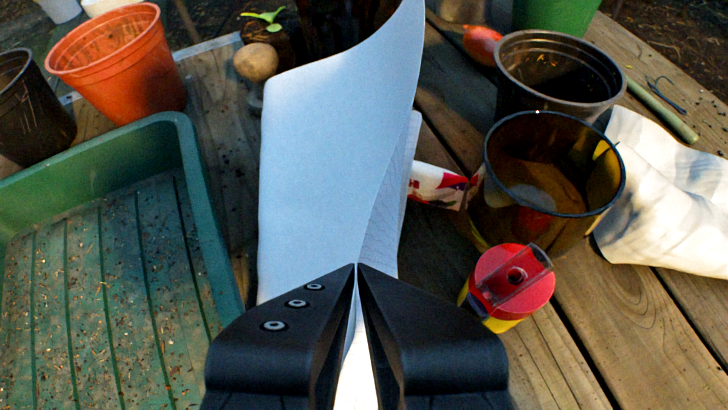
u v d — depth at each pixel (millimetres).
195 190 236
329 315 86
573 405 190
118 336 239
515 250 190
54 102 324
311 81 251
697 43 1567
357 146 240
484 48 330
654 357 197
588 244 246
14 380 223
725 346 193
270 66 296
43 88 304
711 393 180
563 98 287
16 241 294
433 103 333
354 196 242
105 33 321
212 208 230
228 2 2101
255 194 296
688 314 210
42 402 213
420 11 171
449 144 307
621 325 212
